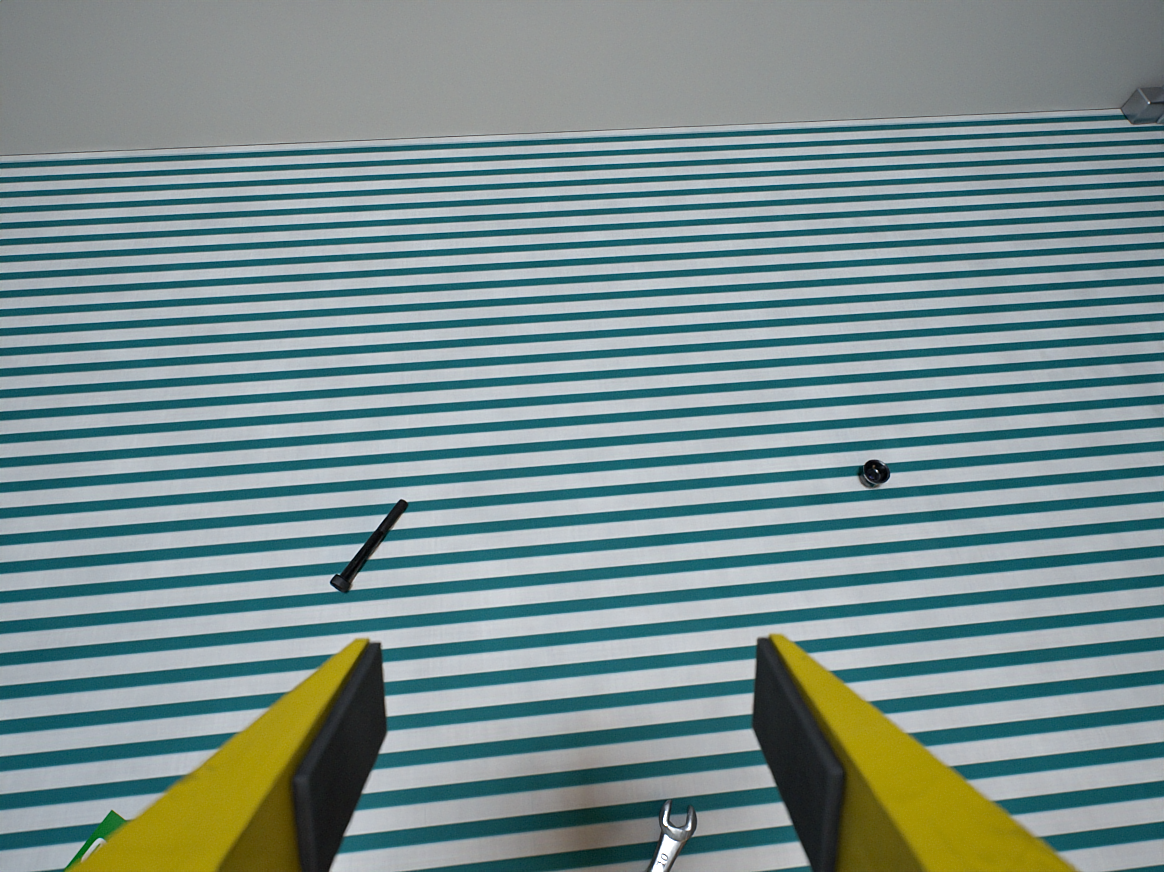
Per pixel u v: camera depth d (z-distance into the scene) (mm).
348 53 609
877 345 578
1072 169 697
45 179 649
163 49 590
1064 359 576
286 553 474
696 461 518
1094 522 502
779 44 643
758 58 653
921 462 523
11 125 637
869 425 538
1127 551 491
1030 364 572
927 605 468
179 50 592
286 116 657
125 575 463
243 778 74
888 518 499
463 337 570
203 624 448
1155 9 650
